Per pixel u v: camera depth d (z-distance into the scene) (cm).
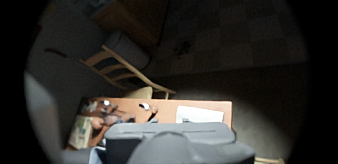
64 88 130.9
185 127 20.4
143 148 11.2
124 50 158.8
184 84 142.6
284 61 95.1
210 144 12.2
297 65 88.1
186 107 47.8
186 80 143.2
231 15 143.2
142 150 10.9
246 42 121.0
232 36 132.3
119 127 20.7
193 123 21.8
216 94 118.6
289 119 79.7
